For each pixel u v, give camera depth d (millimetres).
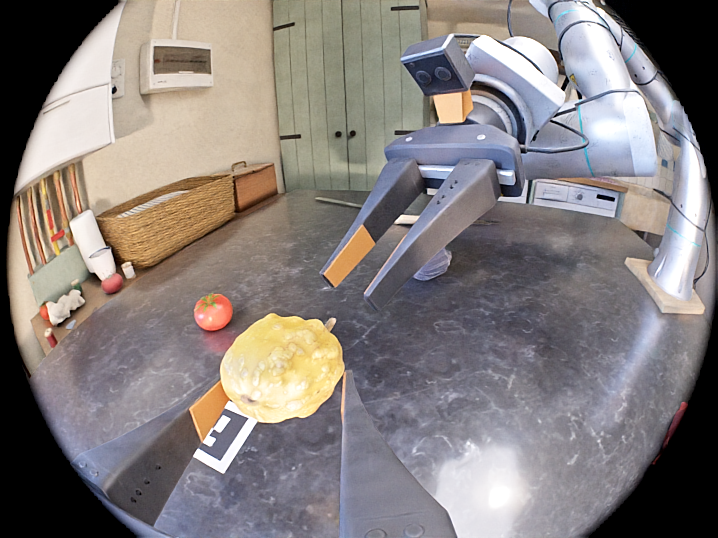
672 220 340
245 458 217
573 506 135
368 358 338
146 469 66
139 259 660
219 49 1081
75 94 334
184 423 103
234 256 609
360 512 54
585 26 197
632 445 161
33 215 399
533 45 245
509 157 169
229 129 1313
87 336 344
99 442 184
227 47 1127
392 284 168
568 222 750
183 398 273
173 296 466
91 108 408
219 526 148
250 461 215
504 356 323
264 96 1532
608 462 160
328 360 150
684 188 281
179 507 154
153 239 680
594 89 219
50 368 250
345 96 1525
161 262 725
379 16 1235
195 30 891
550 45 1407
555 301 412
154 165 925
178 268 567
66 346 310
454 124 217
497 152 172
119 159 758
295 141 1725
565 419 226
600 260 527
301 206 931
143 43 664
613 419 204
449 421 252
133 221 608
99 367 290
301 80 1528
